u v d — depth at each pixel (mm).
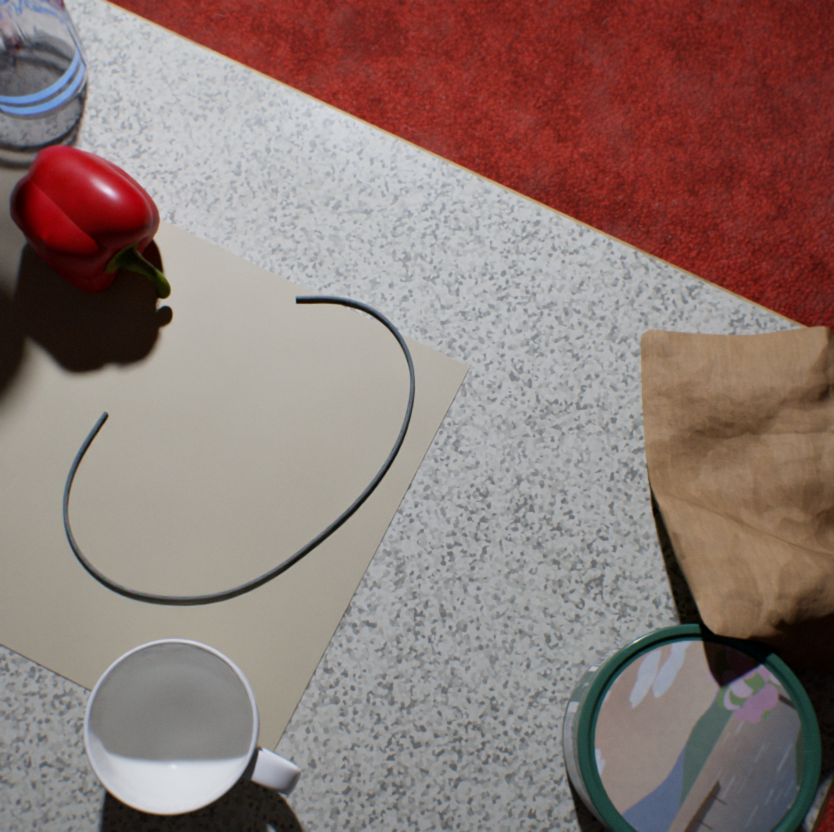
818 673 743
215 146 806
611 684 663
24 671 734
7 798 718
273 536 753
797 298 1571
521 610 747
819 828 1436
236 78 816
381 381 774
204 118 810
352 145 808
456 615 746
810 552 701
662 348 771
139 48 819
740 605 659
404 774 726
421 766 727
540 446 768
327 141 808
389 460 761
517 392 775
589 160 1605
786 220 1593
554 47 1638
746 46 1644
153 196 798
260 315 782
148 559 748
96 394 769
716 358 762
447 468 764
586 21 1647
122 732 709
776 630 663
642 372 773
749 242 1586
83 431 764
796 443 740
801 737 659
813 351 752
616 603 749
